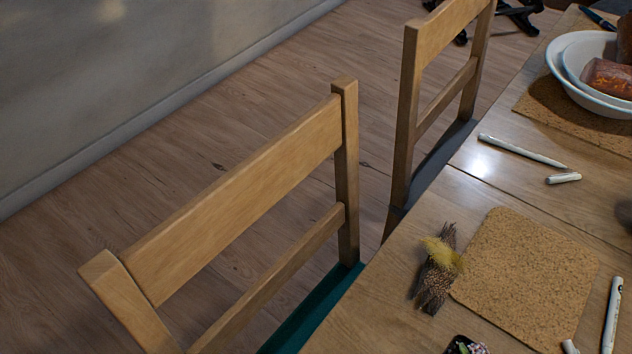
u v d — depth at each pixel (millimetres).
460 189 648
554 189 651
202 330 1254
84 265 385
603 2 1649
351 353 484
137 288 418
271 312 1294
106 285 385
